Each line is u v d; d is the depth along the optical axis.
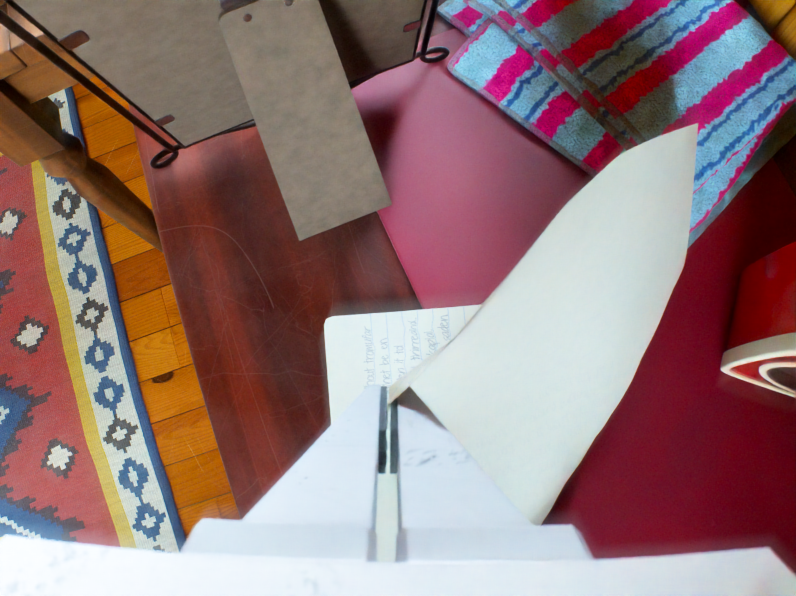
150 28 0.195
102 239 1.182
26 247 1.187
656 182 0.248
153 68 0.224
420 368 0.161
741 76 0.326
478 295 0.319
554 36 0.335
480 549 0.081
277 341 0.320
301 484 0.108
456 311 0.316
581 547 0.081
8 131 0.562
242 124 0.325
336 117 0.262
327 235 0.332
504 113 0.343
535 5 0.340
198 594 0.062
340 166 0.290
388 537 0.202
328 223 0.326
